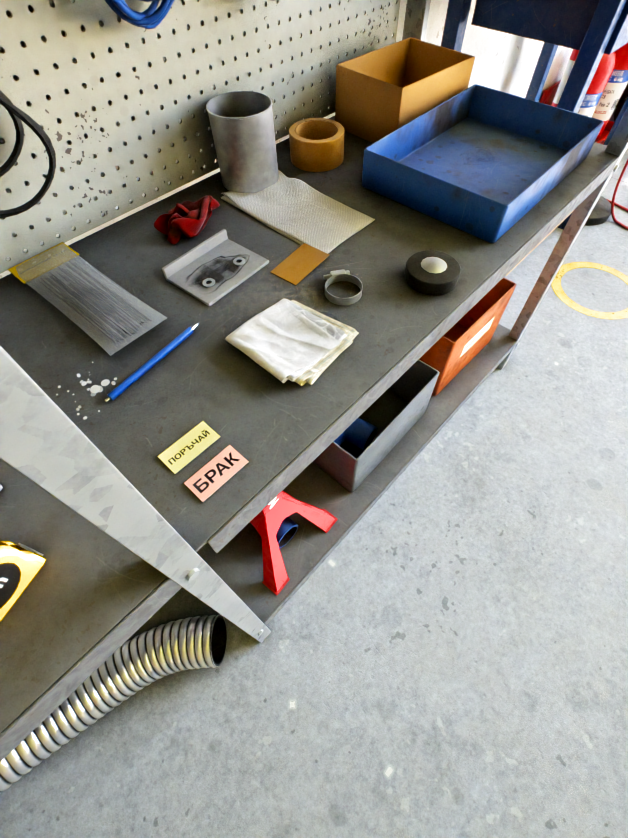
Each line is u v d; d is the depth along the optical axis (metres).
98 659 0.349
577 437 1.162
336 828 0.727
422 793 0.752
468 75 0.804
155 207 0.687
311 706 0.824
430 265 0.556
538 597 0.933
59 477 0.203
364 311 0.549
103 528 0.252
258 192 0.700
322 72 0.784
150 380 0.486
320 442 0.451
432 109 0.751
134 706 0.825
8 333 0.529
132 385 0.482
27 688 0.320
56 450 0.192
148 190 0.666
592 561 0.976
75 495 0.218
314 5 0.697
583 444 1.150
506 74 1.449
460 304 0.556
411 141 0.755
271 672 0.856
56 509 0.400
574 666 0.860
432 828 0.727
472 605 0.925
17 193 0.541
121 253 0.619
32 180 0.545
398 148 0.737
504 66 1.409
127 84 0.563
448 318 0.545
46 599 0.355
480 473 1.102
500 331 1.208
